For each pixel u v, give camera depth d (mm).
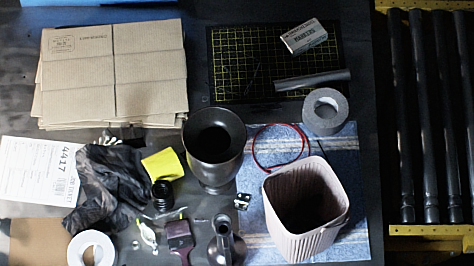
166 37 3405
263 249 3149
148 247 3154
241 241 3071
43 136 3321
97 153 3242
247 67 3434
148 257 3140
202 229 3182
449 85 3413
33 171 3263
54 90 3316
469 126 3343
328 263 3133
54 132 3327
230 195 3232
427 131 3332
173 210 3197
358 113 3362
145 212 3206
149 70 3349
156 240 3165
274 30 3498
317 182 3066
